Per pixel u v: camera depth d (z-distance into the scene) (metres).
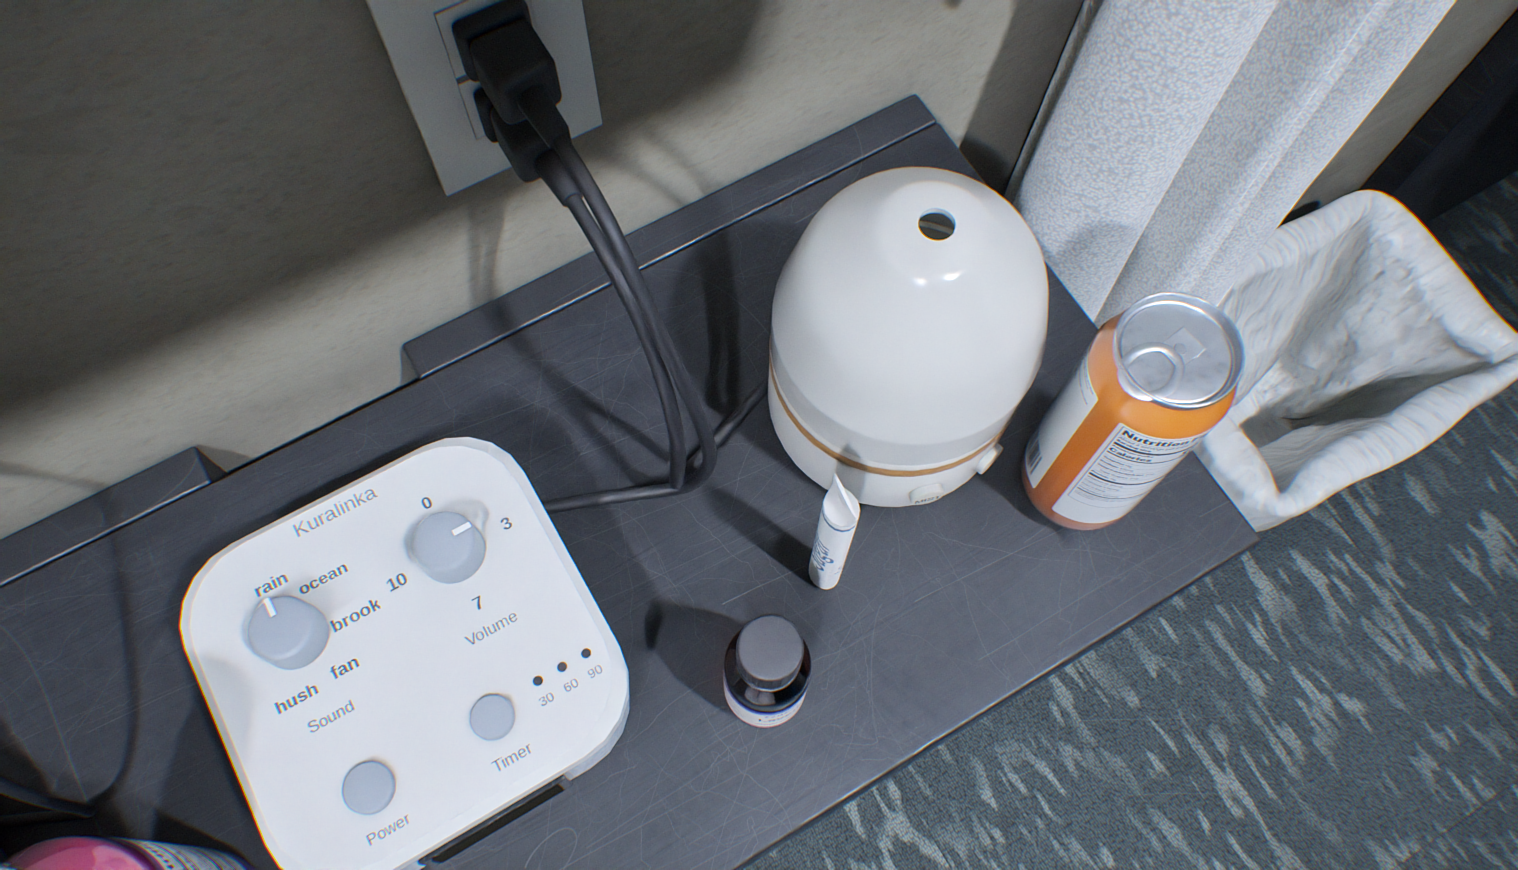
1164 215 0.680
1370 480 1.380
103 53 0.336
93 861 0.343
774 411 0.503
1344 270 1.215
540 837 0.461
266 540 0.444
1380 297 1.161
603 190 0.525
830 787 0.469
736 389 0.533
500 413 0.527
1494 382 1.070
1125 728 1.270
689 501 0.513
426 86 0.405
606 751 0.455
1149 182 0.585
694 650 0.489
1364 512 1.365
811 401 0.441
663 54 0.467
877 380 0.409
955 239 0.392
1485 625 1.318
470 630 0.432
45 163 0.357
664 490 0.507
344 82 0.392
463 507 0.450
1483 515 1.366
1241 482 1.037
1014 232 0.411
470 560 0.428
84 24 0.326
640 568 0.501
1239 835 1.231
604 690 0.424
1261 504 1.032
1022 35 0.608
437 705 0.422
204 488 0.513
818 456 0.481
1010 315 0.405
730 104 0.521
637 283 0.385
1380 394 1.255
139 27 0.335
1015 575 0.503
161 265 0.419
